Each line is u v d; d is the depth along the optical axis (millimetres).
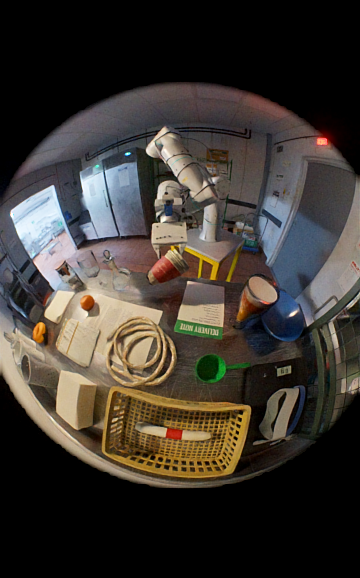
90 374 228
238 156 1355
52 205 3004
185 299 422
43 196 1790
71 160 902
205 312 389
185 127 932
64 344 256
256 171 1509
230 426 144
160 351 298
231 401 205
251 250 2050
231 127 798
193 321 368
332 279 553
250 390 199
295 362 219
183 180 368
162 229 381
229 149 1273
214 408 146
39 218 2458
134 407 187
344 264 390
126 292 441
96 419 128
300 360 218
